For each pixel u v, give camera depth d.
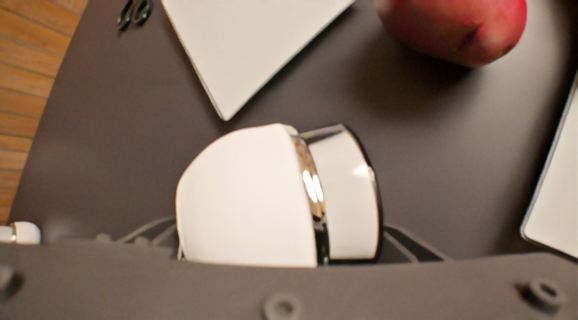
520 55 0.148
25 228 0.428
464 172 0.155
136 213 0.300
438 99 0.169
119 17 0.399
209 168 0.082
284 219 0.073
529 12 0.148
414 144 0.172
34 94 0.524
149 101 0.321
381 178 0.179
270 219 0.073
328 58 0.212
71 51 0.518
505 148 0.145
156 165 0.294
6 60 0.461
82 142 0.407
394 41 0.189
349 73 0.202
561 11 0.139
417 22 0.127
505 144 0.146
